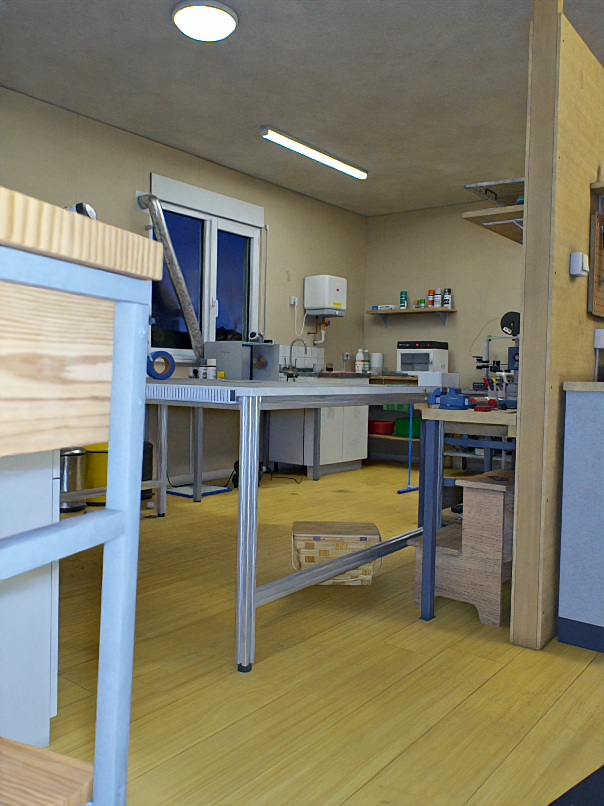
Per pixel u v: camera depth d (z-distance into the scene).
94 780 0.641
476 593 2.401
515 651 2.151
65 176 4.306
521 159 5.057
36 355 0.534
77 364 0.581
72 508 4.086
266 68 3.644
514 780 1.461
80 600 2.530
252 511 1.958
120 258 0.567
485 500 2.377
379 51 3.423
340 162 5.143
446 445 6.415
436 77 3.705
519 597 2.192
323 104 4.112
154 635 2.213
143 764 1.488
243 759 1.516
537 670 2.014
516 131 4.487
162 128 4.583
